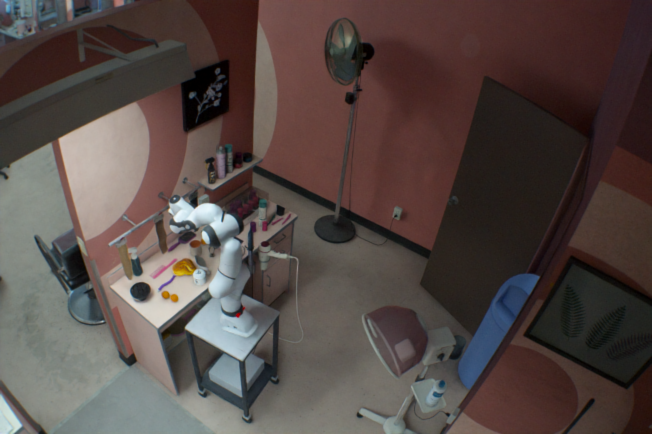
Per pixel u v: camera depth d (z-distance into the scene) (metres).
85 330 3.309
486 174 3.106
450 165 3.781
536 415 2.124
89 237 2.347
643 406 1.678
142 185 2.557
